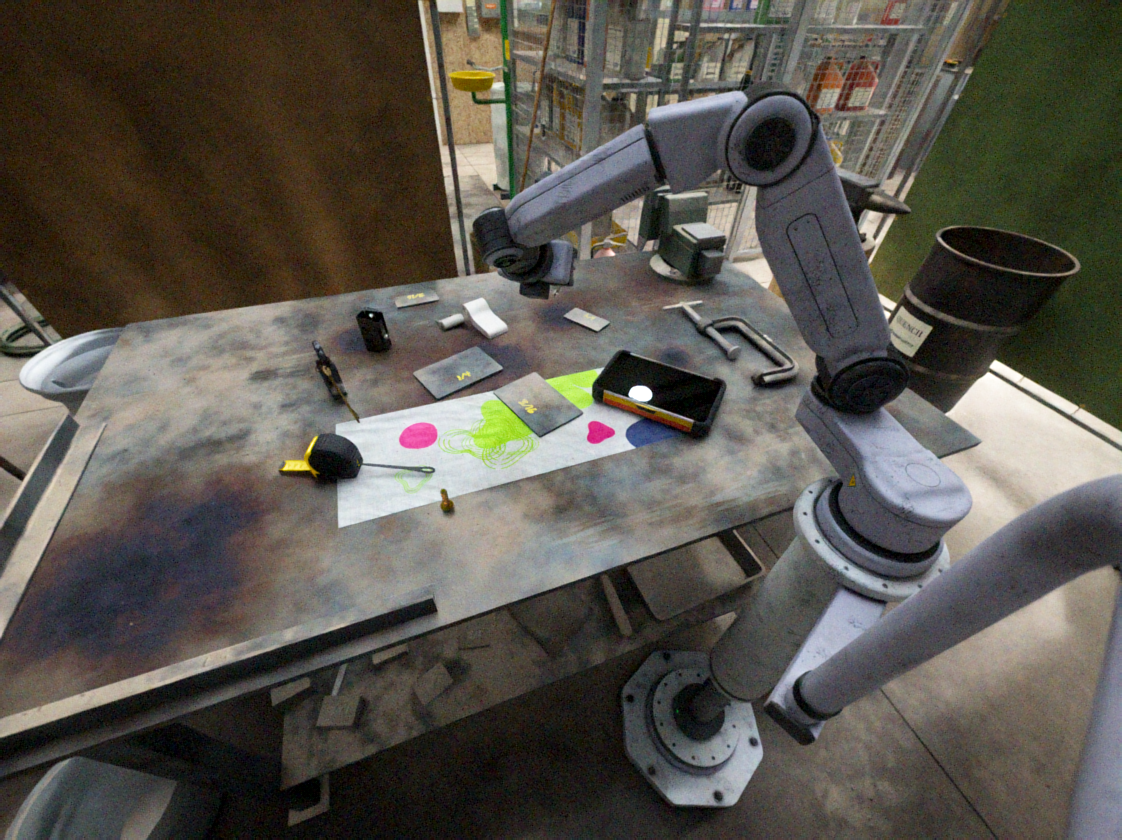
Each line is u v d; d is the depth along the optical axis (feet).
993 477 6.217
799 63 8.674
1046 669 4.453
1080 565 0.634
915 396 2.876
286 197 5.877
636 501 2.239
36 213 5.158
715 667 2.861
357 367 2.949
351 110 5.534
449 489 2.260
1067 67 5.808
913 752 3.937
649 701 3.966
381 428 2.554
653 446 2.510
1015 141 6.429
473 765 3.802
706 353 3.160
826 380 1.710
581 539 2.079
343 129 5.627
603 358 3.089
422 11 15.083
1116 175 5.633
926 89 9.408
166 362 2.945
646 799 3.667
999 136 6.574
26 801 2.927
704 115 1.211
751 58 12.703
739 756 3.761
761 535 5.467
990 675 4.401
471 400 2.743
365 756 3.188
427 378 2.855
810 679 1.253
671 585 4.143
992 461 6.431
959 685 4.331
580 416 2.664
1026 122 6.279
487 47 16.344
